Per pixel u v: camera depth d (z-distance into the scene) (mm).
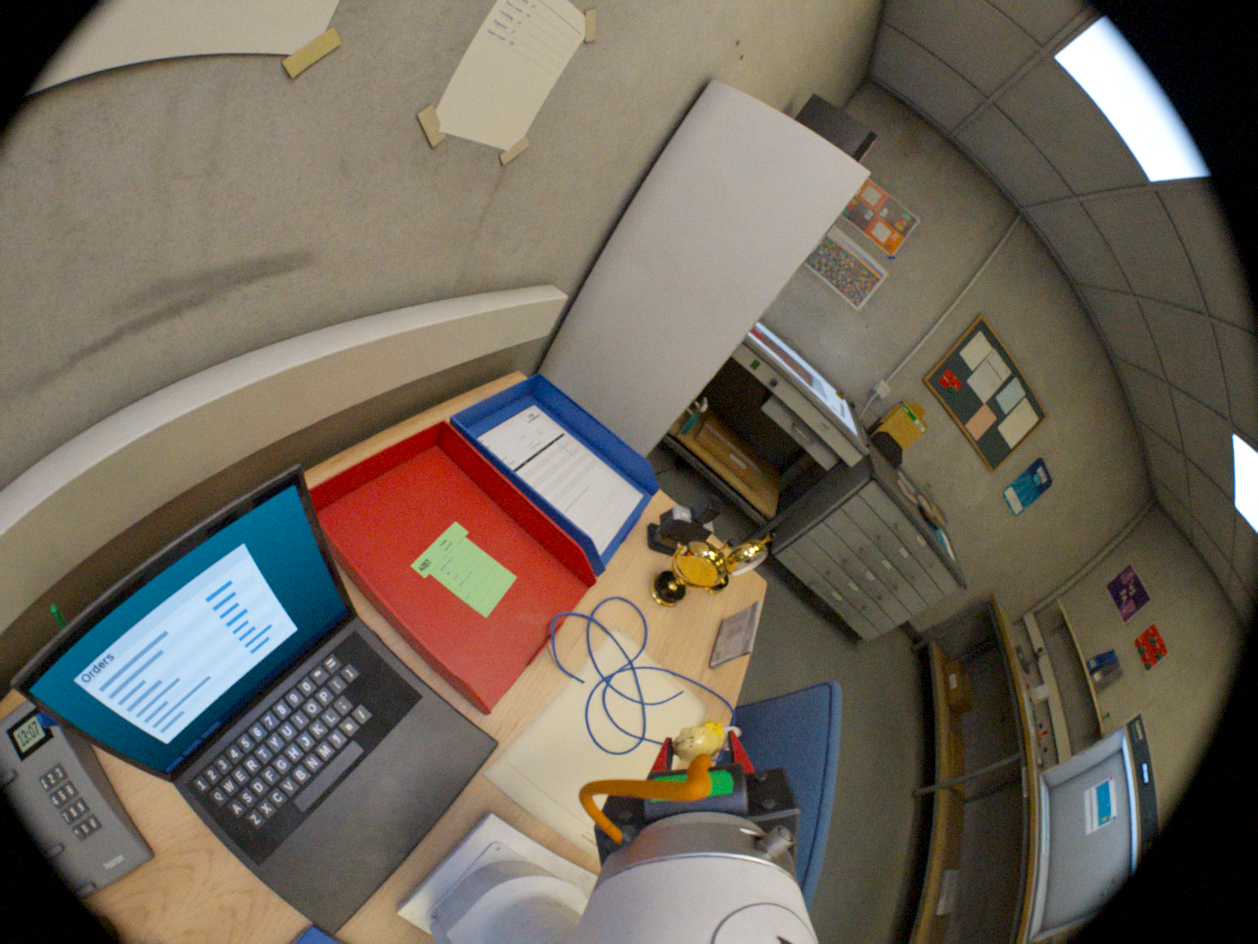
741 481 2113
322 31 107
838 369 2051
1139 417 716
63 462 102
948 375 1669
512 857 258
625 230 725
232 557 203
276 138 160
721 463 2131
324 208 254
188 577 166
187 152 102
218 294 214
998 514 1742
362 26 127
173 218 129
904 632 2453
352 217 289
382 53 163
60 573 98
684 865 72
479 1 166
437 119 267
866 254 1663
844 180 481
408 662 383
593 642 520
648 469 769
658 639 573
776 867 68
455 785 299
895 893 724
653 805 118
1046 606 1568
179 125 80
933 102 852
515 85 289
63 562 103
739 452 2236
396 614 362
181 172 109
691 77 462
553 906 172
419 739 318
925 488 2015
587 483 726
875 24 578
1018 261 1113
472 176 371
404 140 262
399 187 306
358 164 246
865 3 417
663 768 181
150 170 84
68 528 108
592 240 724
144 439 177
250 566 222
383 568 440
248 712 233
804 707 470
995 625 1647
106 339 123
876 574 1728
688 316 753
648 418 904
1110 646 726
